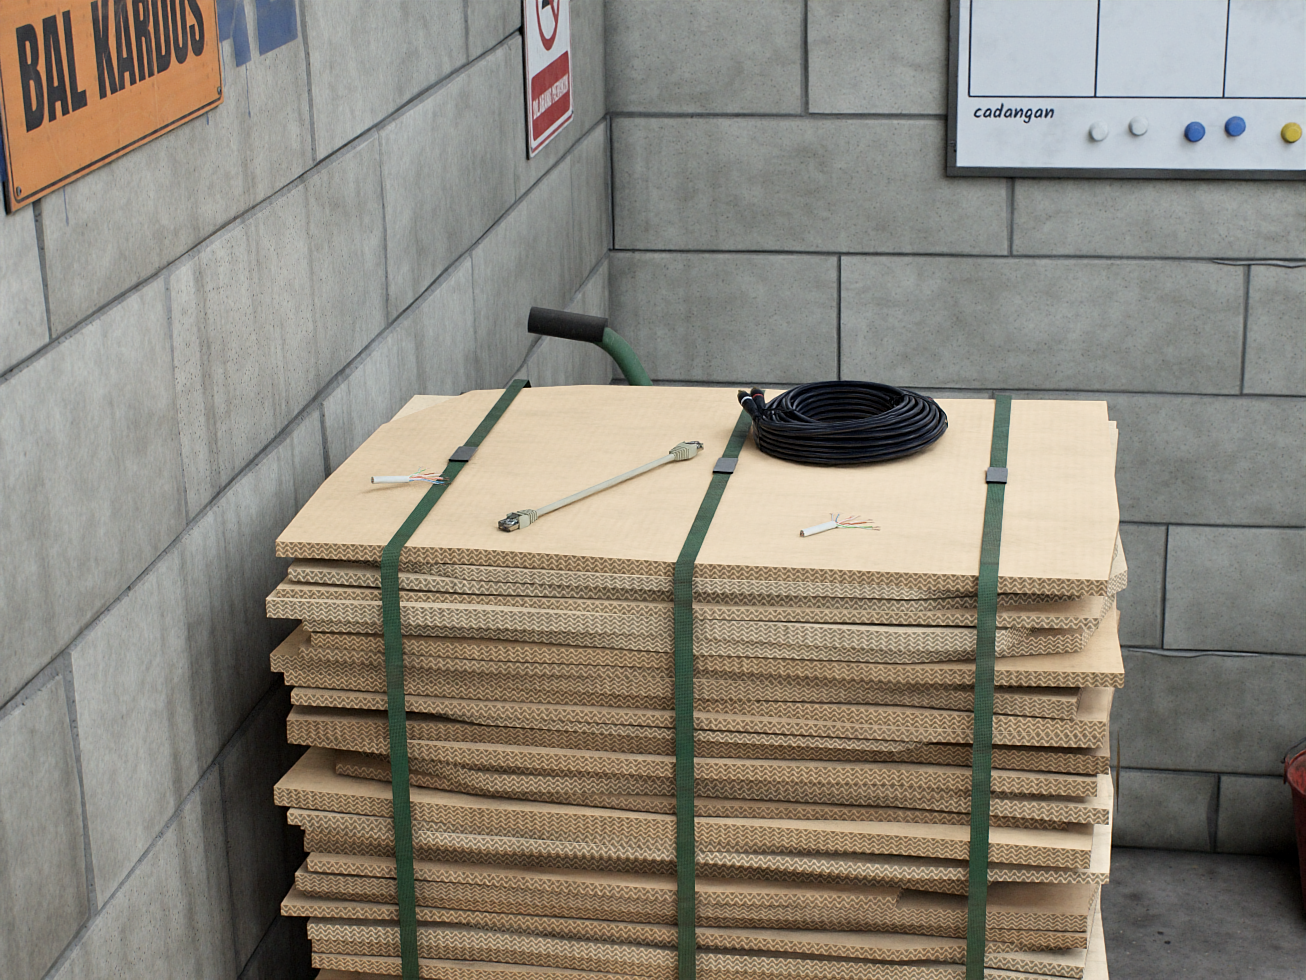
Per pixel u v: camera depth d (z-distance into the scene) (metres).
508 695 1.869
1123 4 3.480
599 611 1.822
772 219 3.679
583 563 1.816
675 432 2.110
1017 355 3.687
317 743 1.908
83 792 1.711
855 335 3.718
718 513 1.905
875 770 1.831
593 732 1.860
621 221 3.717
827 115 3.617
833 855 1.860
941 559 1.801
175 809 1.893
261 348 2.070
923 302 3.684
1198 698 3.820
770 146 3.643
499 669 1.850
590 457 2.046
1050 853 1.810
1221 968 3.561
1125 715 3.849
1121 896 3.775
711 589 1.801
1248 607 3.758
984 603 1.752
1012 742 1.806
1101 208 3.594
